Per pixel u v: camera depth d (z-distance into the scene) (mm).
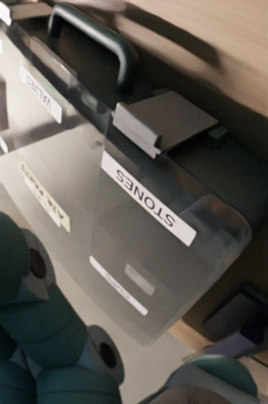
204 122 162
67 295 372
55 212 230
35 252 54
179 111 163
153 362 316
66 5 197
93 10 228
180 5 178
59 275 396
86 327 56
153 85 200
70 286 387
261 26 151
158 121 150
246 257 203
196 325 278
